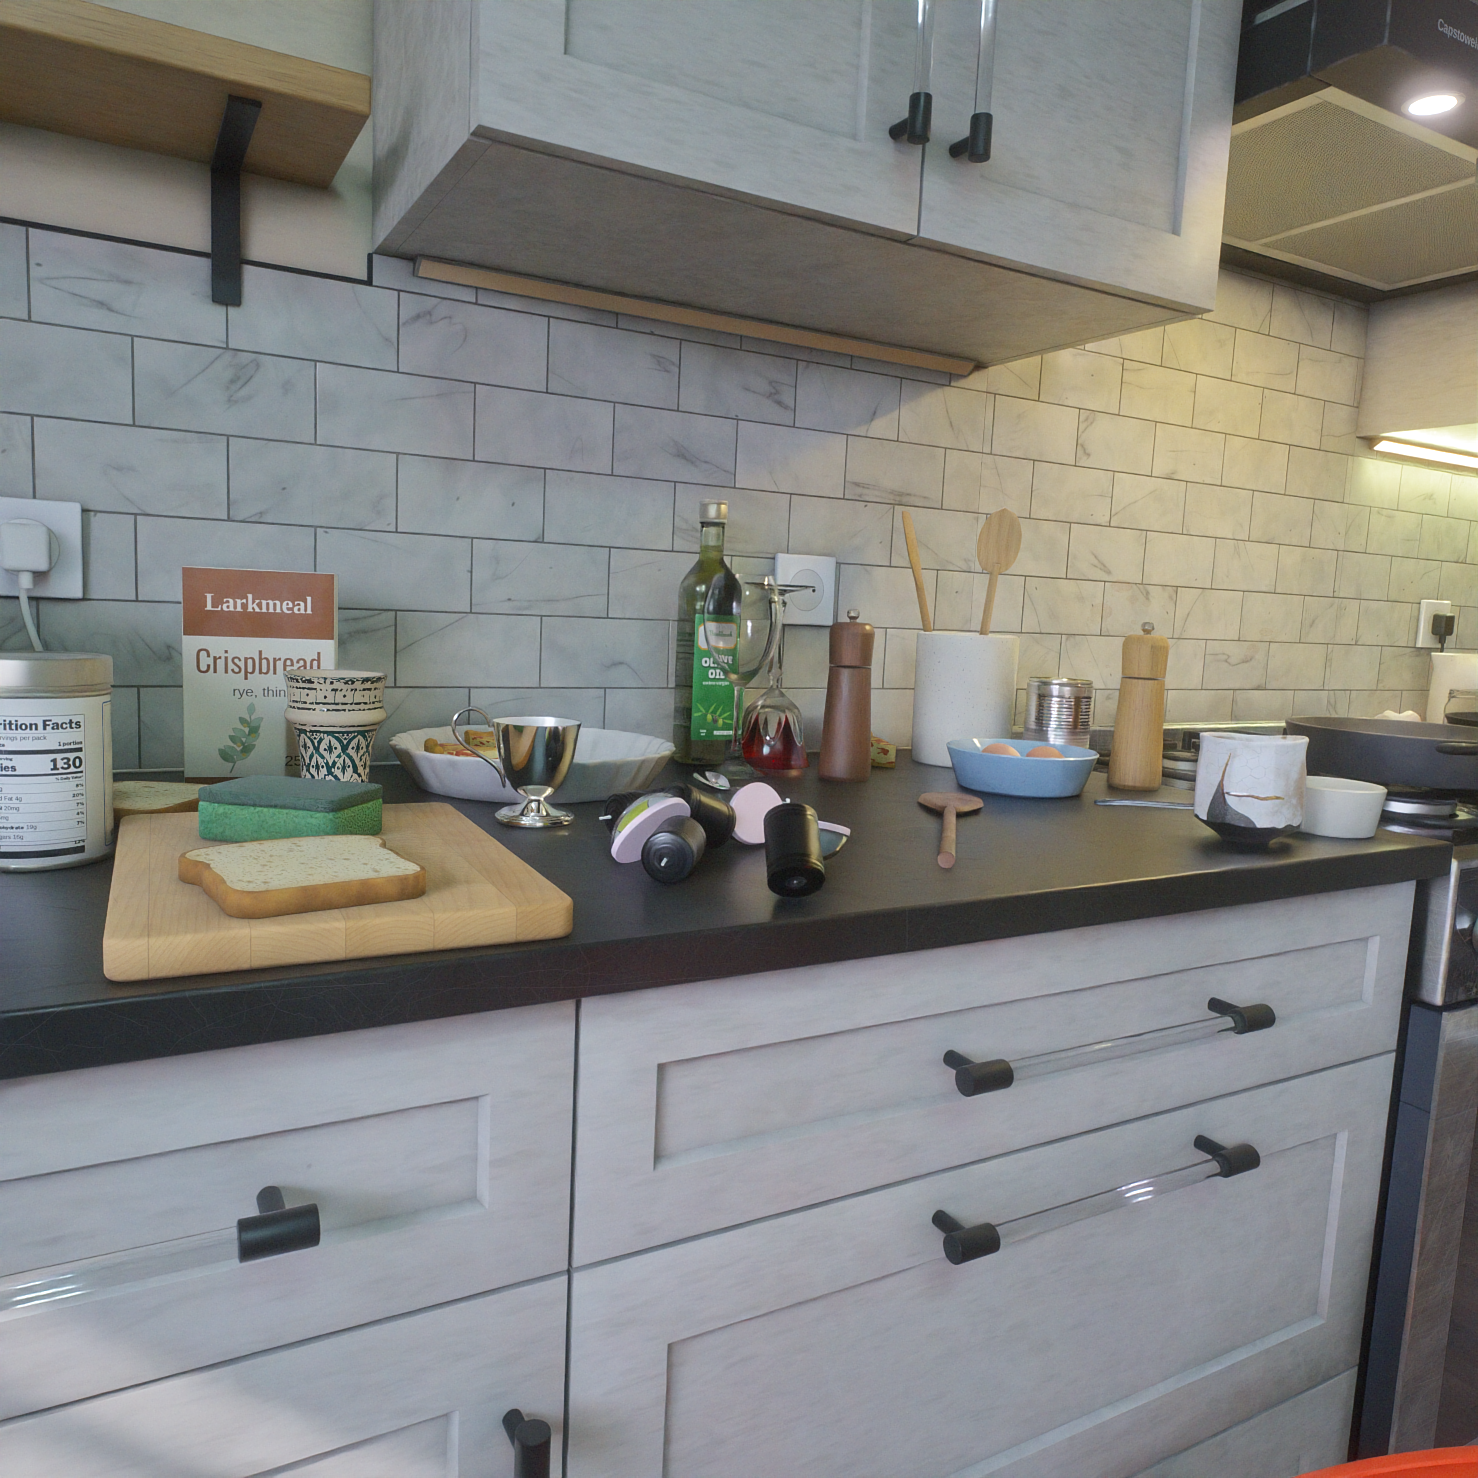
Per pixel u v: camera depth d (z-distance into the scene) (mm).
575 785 960
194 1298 529
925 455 1421
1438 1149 1011
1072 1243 842
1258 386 1713
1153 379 1600
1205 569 1703
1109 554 1600
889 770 1263
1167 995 860
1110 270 1077
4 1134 482
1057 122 1032
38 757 665
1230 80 1124
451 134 828
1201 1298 930
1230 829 920
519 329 1150
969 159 946
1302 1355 1002
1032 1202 804
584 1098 617
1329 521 1835
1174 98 1099
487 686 1181
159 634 1025
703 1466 698
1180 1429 926
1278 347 1721
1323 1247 1010
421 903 571
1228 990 896
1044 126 1025
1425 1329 1040
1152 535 1638
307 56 1032
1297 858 879
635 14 827
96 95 867
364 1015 529
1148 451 1613
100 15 787
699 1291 671
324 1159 558
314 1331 559
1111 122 1064
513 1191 603
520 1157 603
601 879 716
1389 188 1346
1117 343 1557
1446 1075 1001
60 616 985
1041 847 877
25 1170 488
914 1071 743
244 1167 540
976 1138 769
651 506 1246
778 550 1333
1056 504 1539
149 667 1024
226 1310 537
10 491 956
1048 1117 801
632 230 977
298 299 1046
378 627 1119
